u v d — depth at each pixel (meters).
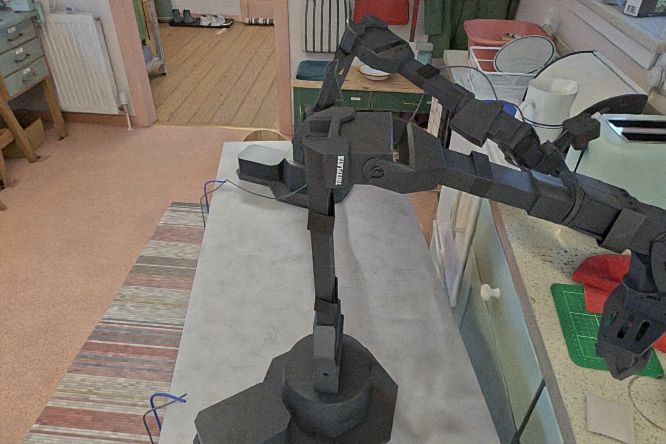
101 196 2.646
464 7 2.674
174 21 5.364
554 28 2.083
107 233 2.386
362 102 2.744
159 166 2.915
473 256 1.238
